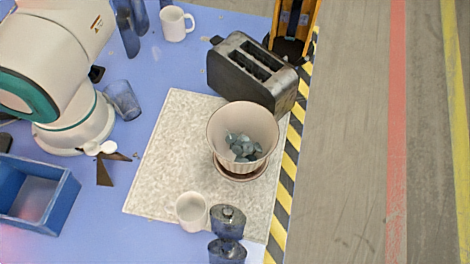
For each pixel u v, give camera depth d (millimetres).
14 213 1006
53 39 855
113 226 1004
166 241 987
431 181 1982
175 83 1250
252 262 966
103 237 989
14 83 795
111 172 1082
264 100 1036
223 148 1091
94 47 970
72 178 990
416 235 1836
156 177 1073
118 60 1293
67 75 889
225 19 1406
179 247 980
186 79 1259
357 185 1960
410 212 1894
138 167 1092
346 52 2424
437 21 2589
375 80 2314
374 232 1838
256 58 1136
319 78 2312
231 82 1104
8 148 1102
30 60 815
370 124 2152
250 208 1034
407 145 2088
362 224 1856
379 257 1778
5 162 1009
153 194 1048
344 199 1919
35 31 847
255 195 1053
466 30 2553
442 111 2210
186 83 1251
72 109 984
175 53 1316
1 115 1120
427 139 2111
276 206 1042
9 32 843
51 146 1096
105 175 1031
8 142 1119
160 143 1129
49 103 860
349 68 2358
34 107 857
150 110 1193
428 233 1842
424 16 2611
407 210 1899
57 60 855
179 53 1316
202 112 1190
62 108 910
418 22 2579
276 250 982
